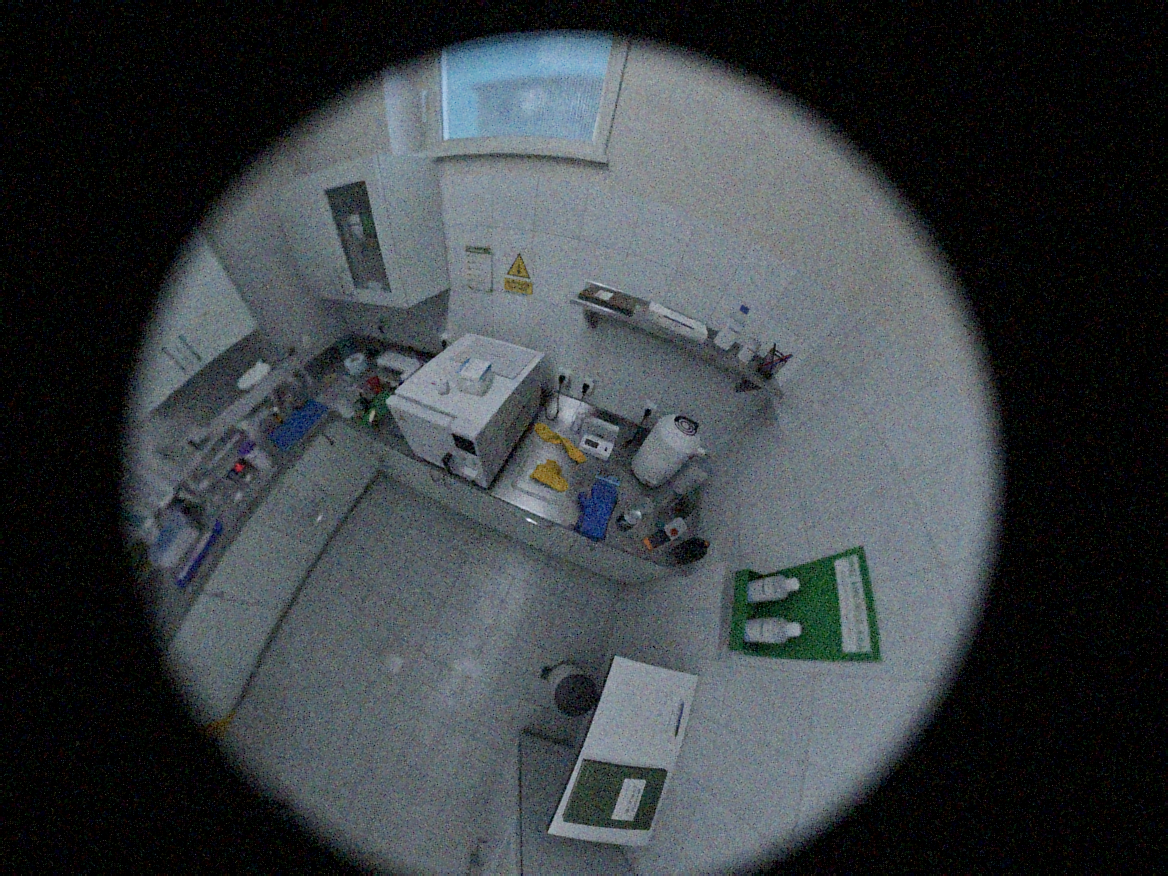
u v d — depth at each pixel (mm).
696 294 729
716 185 422
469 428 776
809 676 335
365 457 1661
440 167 550
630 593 1668
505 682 1332
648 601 1348
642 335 952
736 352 796
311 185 406
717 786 341
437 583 1602
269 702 811
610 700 606
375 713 1031
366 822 595
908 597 216
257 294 733
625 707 597
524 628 1550
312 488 1242
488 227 745
